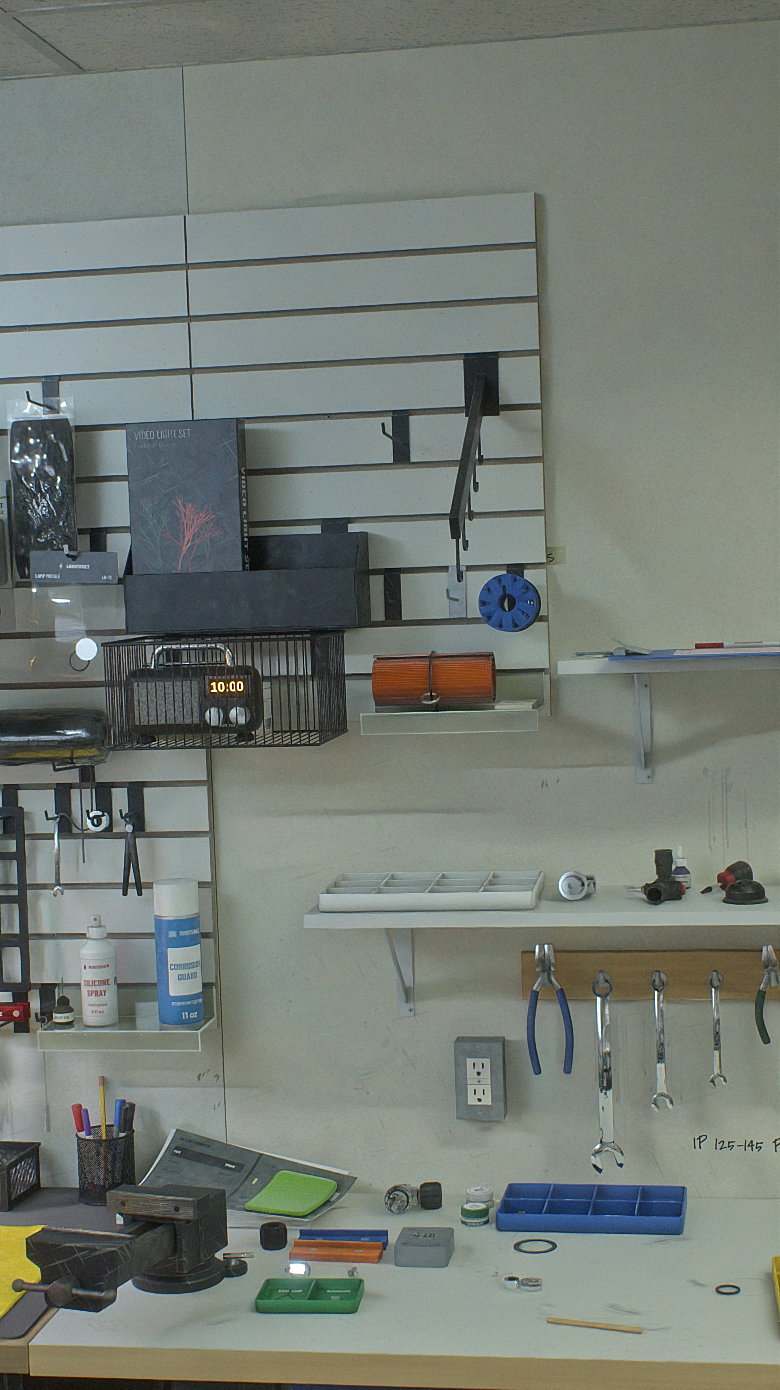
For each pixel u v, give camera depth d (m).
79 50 2.974
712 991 2.980
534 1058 3.024
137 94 3.093
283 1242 2.887
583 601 3.032
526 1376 2.464
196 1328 2.597
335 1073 3.137
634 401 3.002
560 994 3.011
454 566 3.047
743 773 3.010
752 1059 3.033
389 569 3.063
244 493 3.019
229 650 2.936
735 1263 2.764
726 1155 3.048
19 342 3.127
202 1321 2.620
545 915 2.828
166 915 3.058
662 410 2.996
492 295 3.007
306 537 3.067
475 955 3.091
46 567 3.015
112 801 3.148
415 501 3.044
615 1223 2.900
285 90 3.057
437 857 3.091
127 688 2.940
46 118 3.118
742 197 2.960
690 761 3.021
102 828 3.110
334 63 3.042
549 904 2.897
